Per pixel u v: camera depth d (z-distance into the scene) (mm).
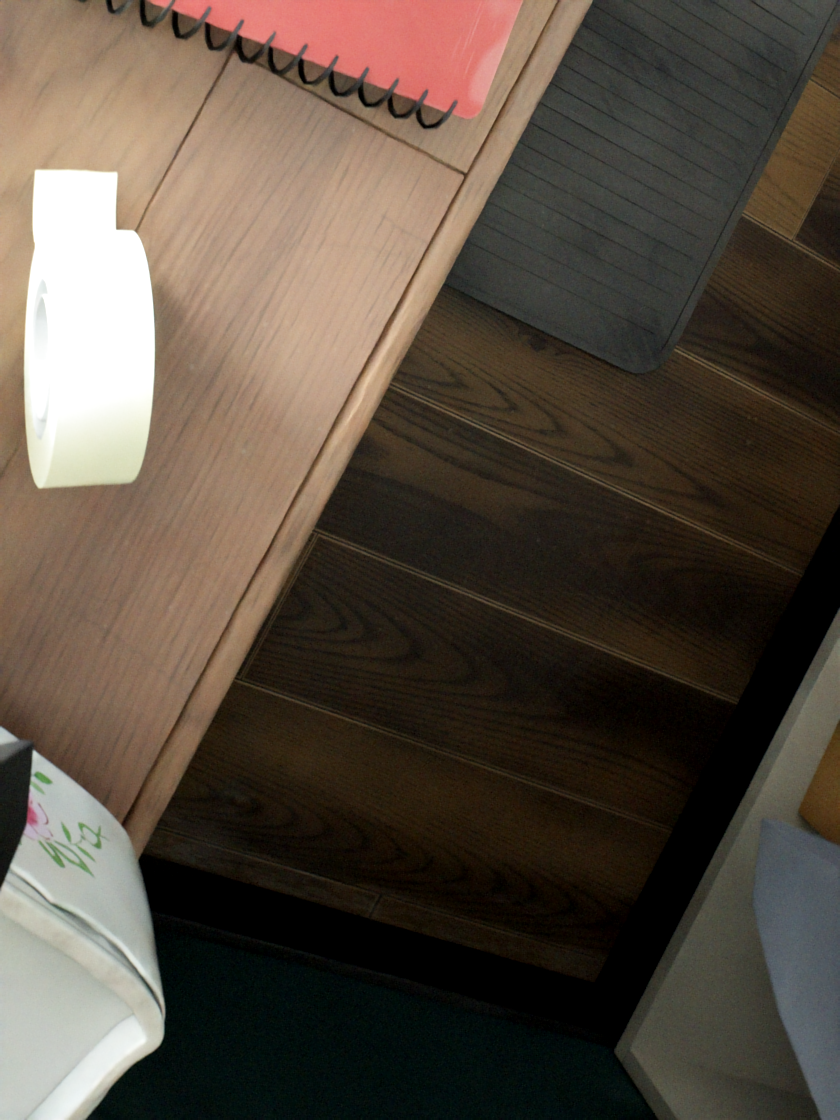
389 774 1495
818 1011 144
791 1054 1590
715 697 1632
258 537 372
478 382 1467
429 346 1442
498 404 1479
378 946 1463
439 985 1450
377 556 1454
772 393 1600
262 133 357
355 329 374
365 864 1500
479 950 1562
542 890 1584
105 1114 1066
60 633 357
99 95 342
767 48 1527
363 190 369
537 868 1578
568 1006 1543
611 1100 1436
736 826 1526
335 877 1490
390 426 1439
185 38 338
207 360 361
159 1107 1102
